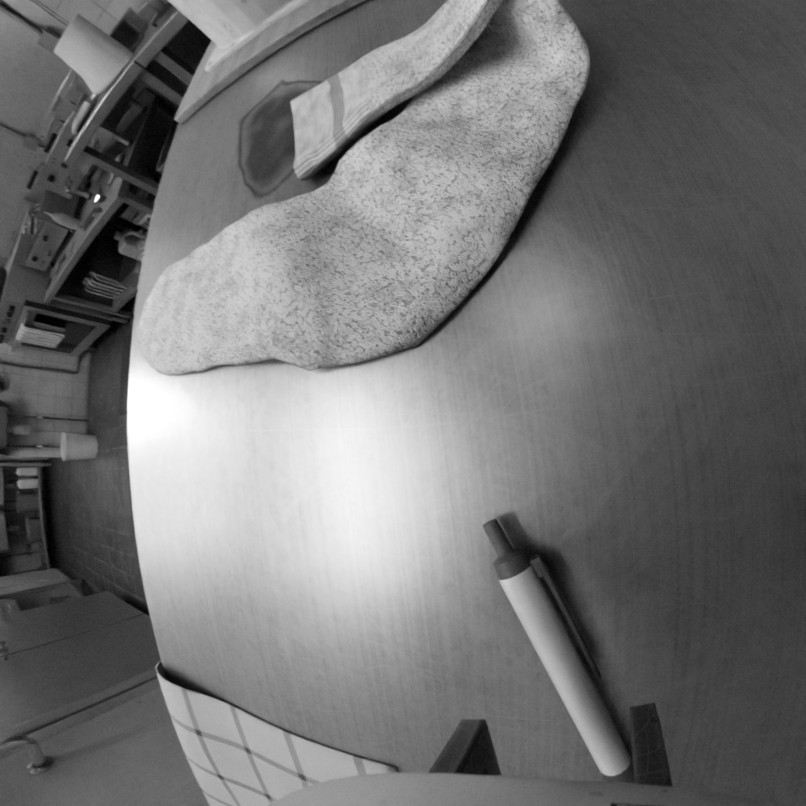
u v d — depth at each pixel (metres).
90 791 0.196
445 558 0.089
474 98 0.087
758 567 0.055
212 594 0.130
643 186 0.074
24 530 2.809
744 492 0.060
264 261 0.106
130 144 1.033
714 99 0.063
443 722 0.083
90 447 2.123
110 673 0.924
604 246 0.079
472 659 0.083
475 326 0.092
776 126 0.055
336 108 0.113
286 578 0.112
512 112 0.082
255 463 0.122
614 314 0.077
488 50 0.088
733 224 0.063
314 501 0.109
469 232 0.085
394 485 0.098
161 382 0.158
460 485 0.090
